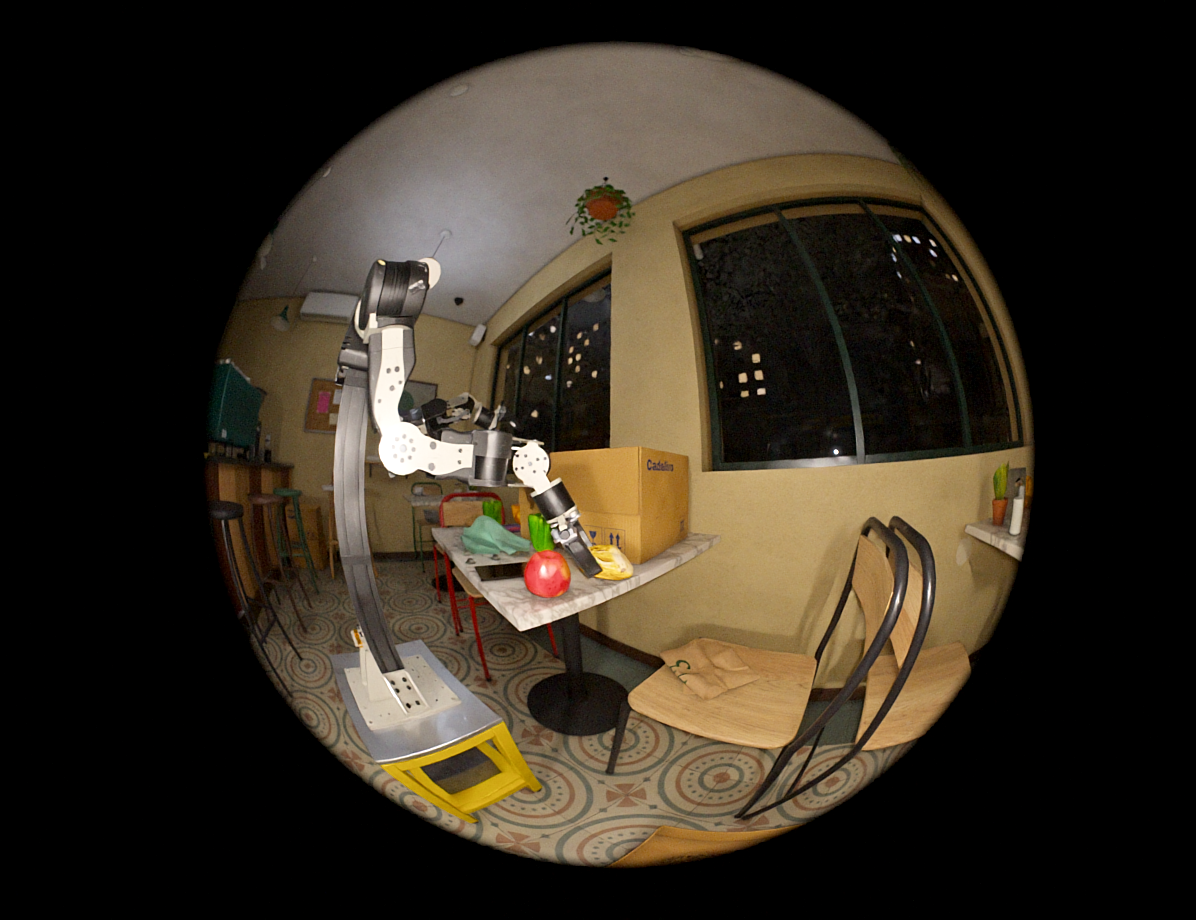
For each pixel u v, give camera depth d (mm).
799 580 675
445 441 280
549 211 1294
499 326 2421
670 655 531
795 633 636
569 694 765
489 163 704
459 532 760
